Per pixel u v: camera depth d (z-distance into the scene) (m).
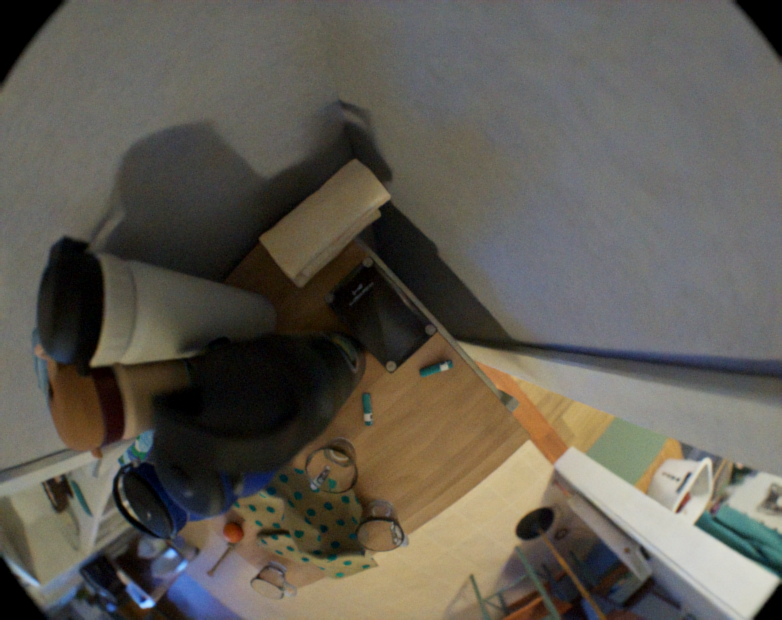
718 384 0.075
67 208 0.078
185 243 0.237
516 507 1.166
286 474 0.330
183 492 0.112
